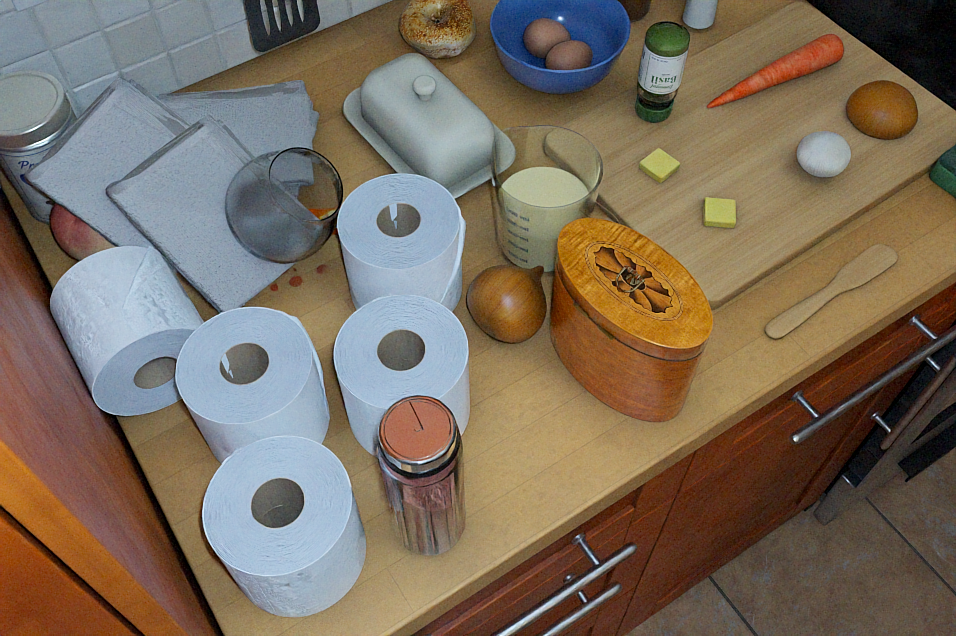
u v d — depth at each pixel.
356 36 1.105
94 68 0.978
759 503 1.378
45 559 0.429
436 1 1.092
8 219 0.923
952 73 1.071
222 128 0.911
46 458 0.427
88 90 0.993
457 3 1.087
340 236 0.818
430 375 0.741
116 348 0.753
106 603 0.506
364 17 1.123
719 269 0.896
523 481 0.800
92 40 0.954
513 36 1.070
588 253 0.774
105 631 0.513
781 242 0.913
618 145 0.984
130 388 0.794
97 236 0.871
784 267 0.919
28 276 0.809
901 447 1.447
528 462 0.809
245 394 0.733
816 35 1.073
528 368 0.860
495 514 0.784
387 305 0.778
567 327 0.811
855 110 0.986
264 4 1.038
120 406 0.803
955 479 1.783
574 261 0.770
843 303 0.896
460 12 1.081
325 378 0.855
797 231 0.920
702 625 1.639
